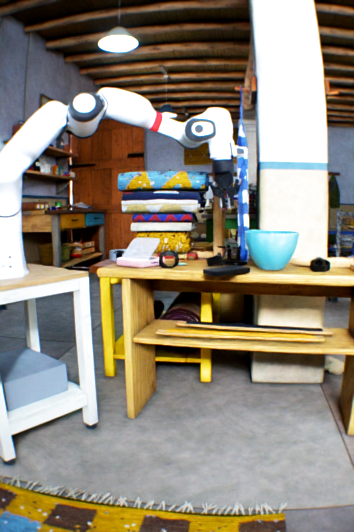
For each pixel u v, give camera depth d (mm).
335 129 8991
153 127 1415
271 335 1345
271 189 1636
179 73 5730
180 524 886
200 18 3879
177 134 1453
